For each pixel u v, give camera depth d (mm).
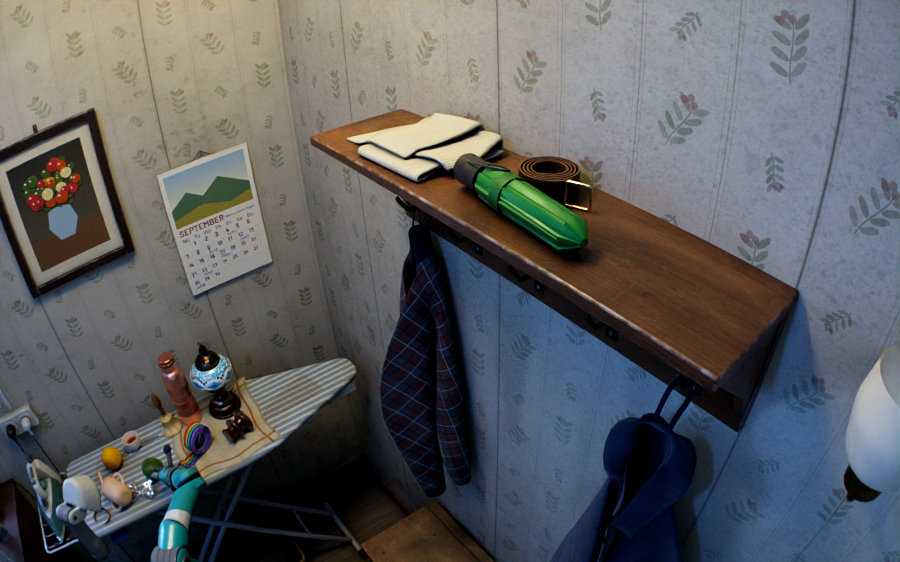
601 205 735
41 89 1071
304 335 2031
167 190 1452
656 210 709
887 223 443
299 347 2040
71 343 1430
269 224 1739
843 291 517
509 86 837
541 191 729
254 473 2164
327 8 1190
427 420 1358
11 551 1157
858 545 575
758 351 571
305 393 1768
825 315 547
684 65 580
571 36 696
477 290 1153
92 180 1282
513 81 825
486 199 724
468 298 1195
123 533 1371
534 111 817
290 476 2307
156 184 1430
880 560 542
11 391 1324
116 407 1624
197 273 1633
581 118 749
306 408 1714
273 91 1538
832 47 419
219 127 1482
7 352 1278
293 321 1971
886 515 526
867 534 558
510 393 1209
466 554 1713
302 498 2398
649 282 591
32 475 1266
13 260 1203
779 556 714
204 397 1752
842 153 461
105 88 1200
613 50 653
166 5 1201
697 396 745
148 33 1208
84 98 1171
